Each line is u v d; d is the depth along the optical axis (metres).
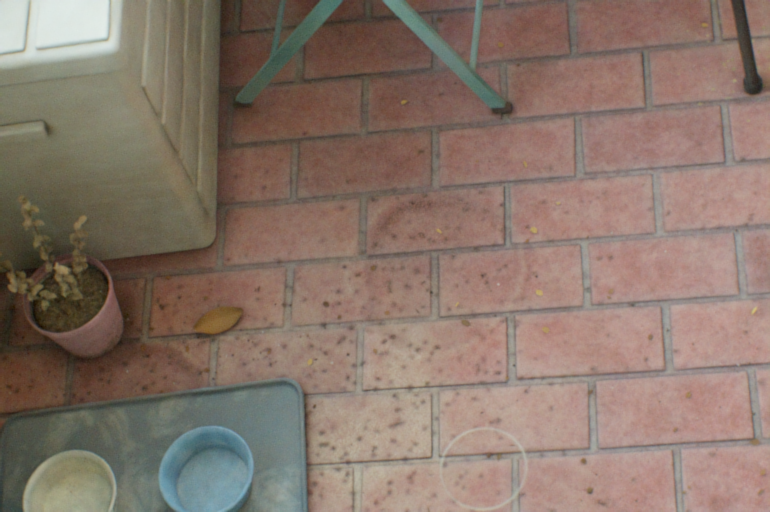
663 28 2.595
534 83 2.588
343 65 2.669
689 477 2.242
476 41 2.539
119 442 2.413
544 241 2.455
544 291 2.414
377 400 2.378
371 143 2.589
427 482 2.306
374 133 2.600
